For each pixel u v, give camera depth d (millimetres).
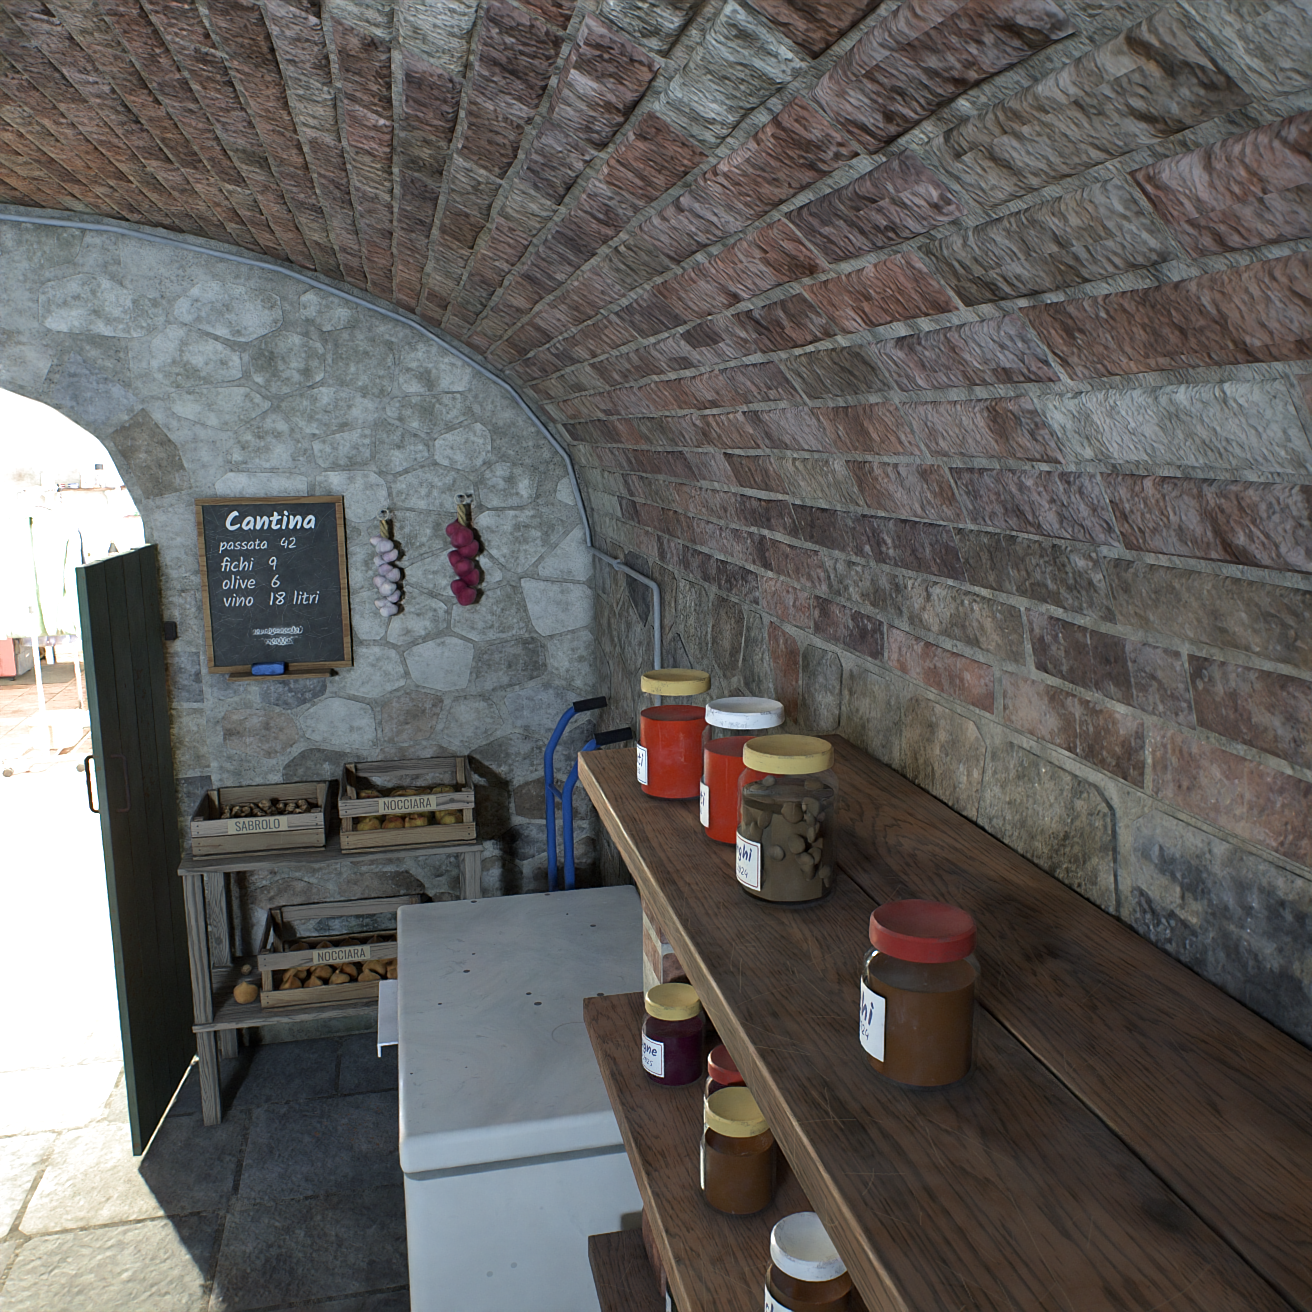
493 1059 1923
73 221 3135
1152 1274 577
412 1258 1749
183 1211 2879
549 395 3090
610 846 3564
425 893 3698
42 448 9885
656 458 2402
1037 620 1081
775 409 1481
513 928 2431
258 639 3434
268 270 3281
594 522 3569
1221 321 641
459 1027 2027
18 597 6549
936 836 1202
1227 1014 833
